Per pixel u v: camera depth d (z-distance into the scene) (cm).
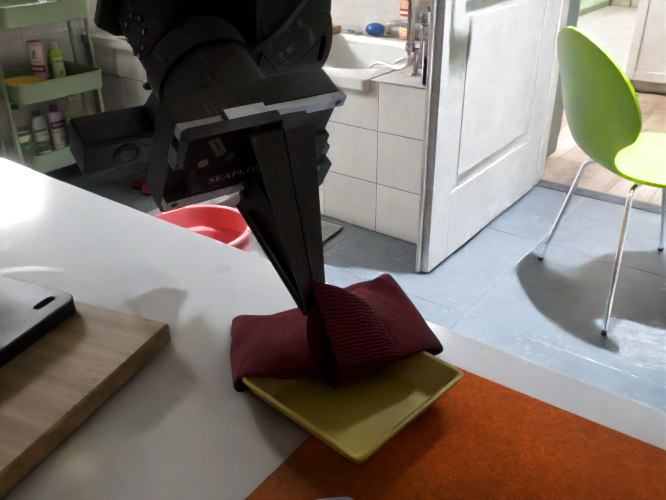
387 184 235.2
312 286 34.2
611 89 160.4
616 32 634.0
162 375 37.6
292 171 32.8
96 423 34.1
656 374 170.1
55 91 276.4
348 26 312.1
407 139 222.5
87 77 286.5
